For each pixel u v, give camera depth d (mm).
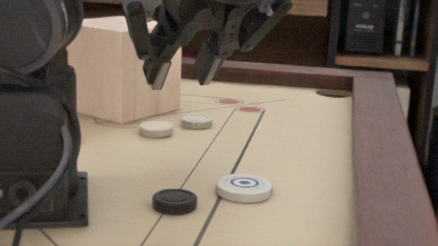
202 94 815
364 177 494
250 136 652
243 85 873
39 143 420
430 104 1693
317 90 864
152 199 471
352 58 1706
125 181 521
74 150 406
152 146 609
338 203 496
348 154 611
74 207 457
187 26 506
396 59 1718
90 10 2051
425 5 1848
